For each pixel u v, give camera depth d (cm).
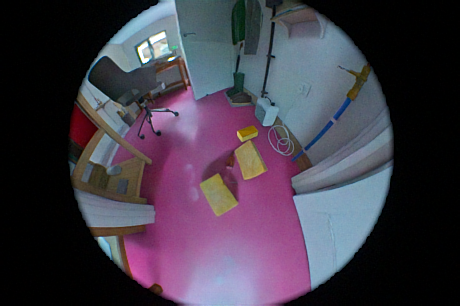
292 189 41.7
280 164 52.3
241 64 91.1
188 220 33.6
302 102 35.7
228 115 84.4
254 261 18.6
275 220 32.6
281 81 44.6
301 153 42.2
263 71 57.7
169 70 137.3
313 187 26.8
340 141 18.2
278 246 22.4
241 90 107.3
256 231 30.2
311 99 28.7
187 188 45.0
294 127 49.6
